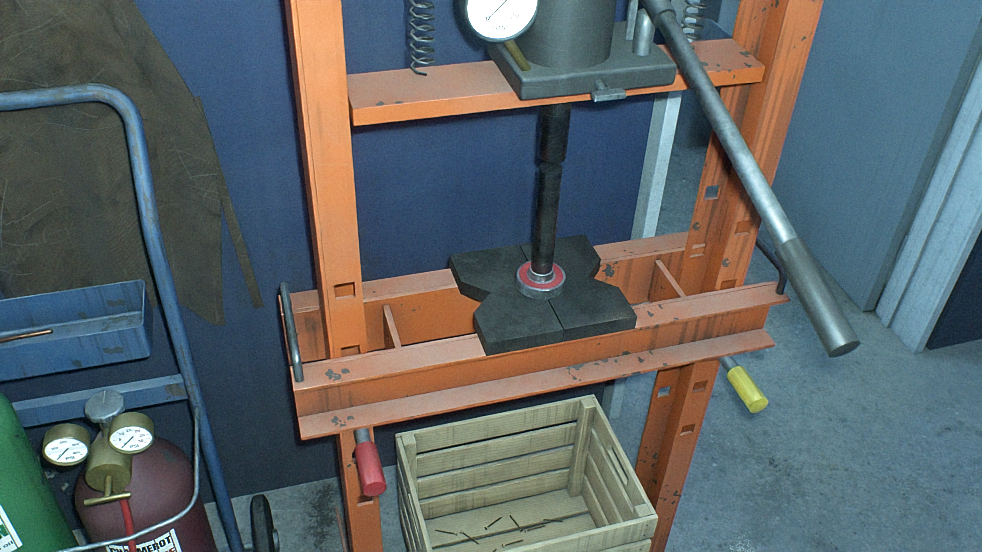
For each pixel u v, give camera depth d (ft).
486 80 3.280
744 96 3.909
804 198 9.115
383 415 3.910
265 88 4.530
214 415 5.897
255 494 6.520
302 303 4.033
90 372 5.360
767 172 3.820
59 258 4.714
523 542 5.704
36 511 4.053
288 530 6.282
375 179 5.083
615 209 5.776
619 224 5.872
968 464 6.961
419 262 5.574
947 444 7.125
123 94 3.837
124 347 4.343
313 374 3.676
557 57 3.146
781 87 3.540
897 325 8.147
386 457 6.702
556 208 3.758
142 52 4.126
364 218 5.235
